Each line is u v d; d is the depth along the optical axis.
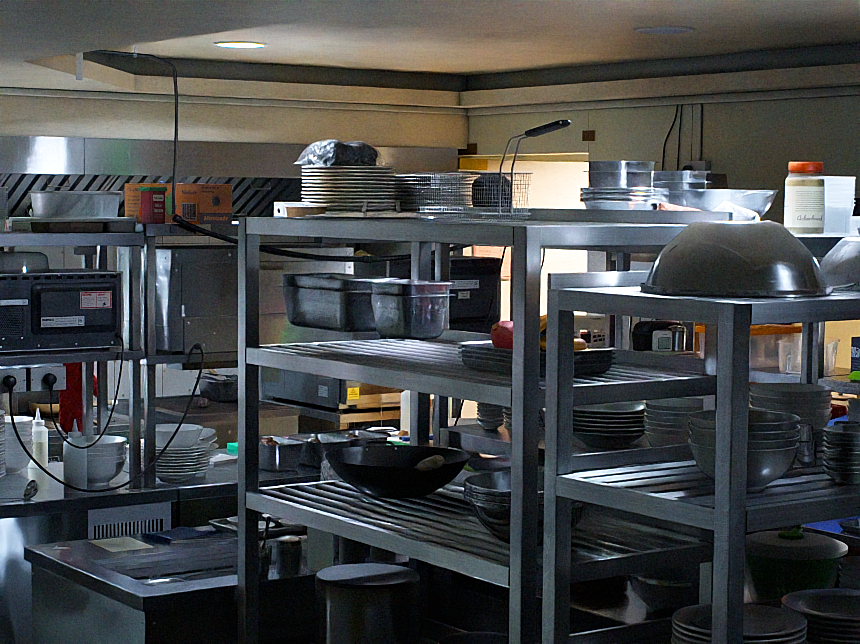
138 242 5.850
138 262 5.865
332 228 4.023
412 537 3.829
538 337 3.480
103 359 5.804
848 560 3.841
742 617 3.077
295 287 4.266
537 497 3.505
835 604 3.583
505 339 3.863
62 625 4.767
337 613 4.290
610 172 4.826
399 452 4.544
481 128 8.245
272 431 7.943
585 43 6.492
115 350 5.884
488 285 6.712
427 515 4.134
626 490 3.262
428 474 4.231
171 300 5.940
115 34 4.636
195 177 8.002
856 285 3.446
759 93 6.767
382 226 3.856
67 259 8.154
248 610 4.424
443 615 4.723
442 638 4.213
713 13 5.399
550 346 3.427
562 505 3.439
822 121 6.539
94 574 4.590
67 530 5.741
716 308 3.054
